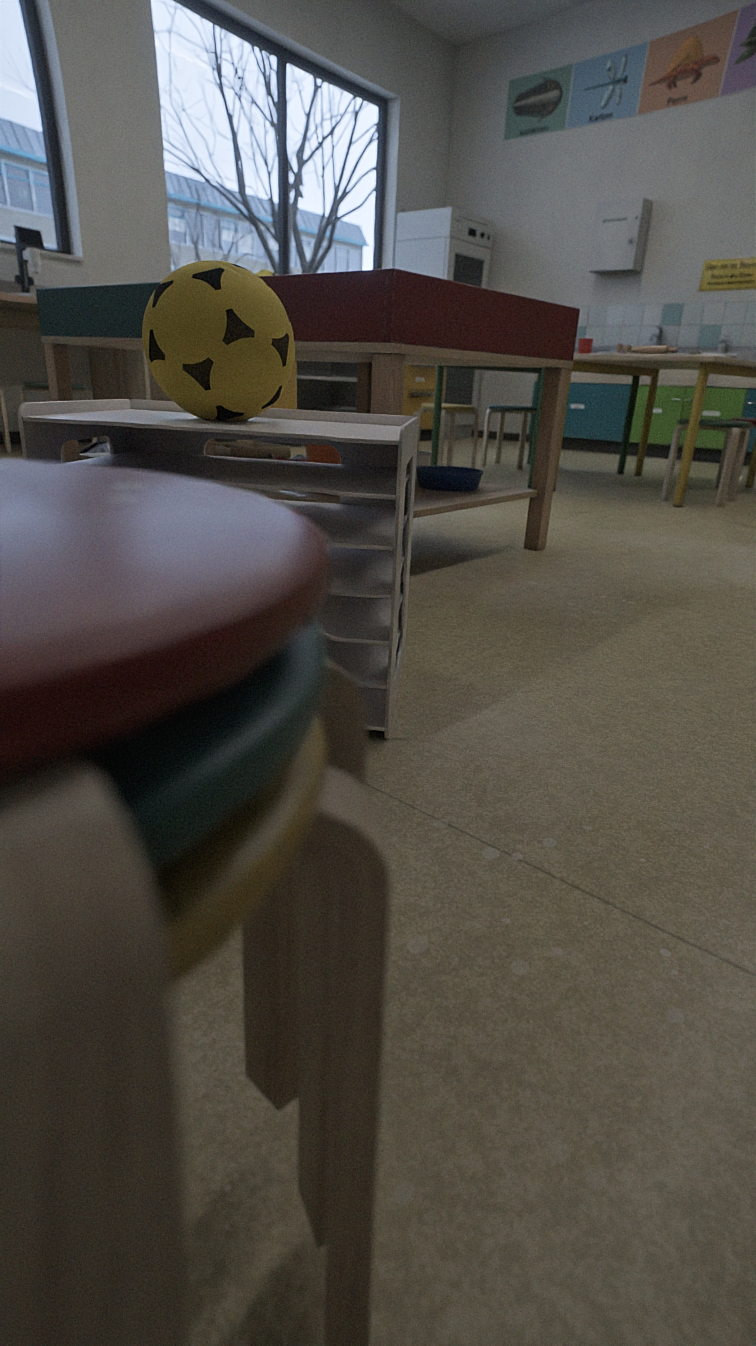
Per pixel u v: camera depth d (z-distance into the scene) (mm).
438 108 6210
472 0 5518
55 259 4209
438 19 5787
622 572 2001
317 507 1146
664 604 1714
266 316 941
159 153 4513
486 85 6106
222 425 936
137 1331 140
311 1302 399
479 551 2183
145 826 141
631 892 724
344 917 252
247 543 198
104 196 4329
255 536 207
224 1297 400
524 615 1583
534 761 963
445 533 2426
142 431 1180
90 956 113
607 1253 427
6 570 160
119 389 4370
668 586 1875
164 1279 142
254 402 987
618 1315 403
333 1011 270
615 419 5580
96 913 114
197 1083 510
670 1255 429
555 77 5755
